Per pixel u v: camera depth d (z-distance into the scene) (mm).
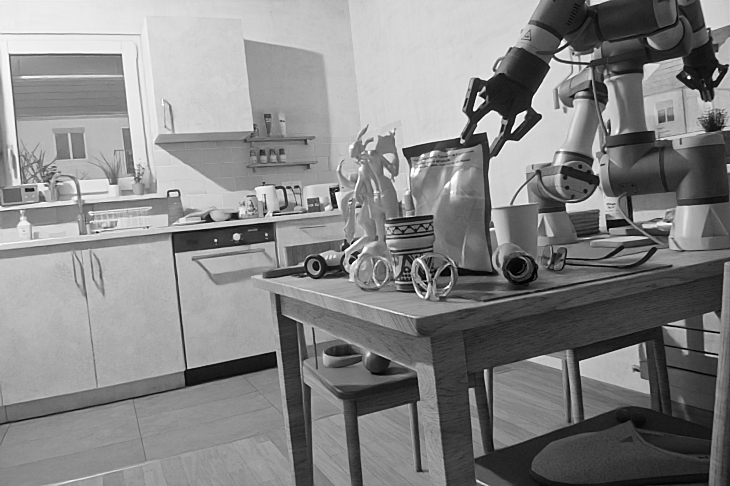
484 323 725
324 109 4226
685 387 2001
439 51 3297
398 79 3755
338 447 2194
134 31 3708
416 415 1898
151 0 3753
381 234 1079
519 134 969
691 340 1963
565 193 1319
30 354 2912
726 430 532
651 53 1091
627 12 914
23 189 3344
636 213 2208
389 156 3967
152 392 3203
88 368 3020
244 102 3633
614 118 1146
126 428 2662
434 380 738
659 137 1961
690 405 2070
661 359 1806
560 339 834
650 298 910
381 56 3936
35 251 2931
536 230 1056
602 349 1699
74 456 2368
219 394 3050
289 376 1416
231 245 3337
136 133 3703
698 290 957
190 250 3244
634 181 1119
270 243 3434
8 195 3305
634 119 1123
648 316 908
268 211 3811
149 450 2363
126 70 3685
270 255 3433
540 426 2195
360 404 1394
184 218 3331
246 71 3642
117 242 3089
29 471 2244
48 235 3485
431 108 3431
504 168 2881
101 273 3055
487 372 1998
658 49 1058
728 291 518
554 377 2697
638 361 2268
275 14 4090
